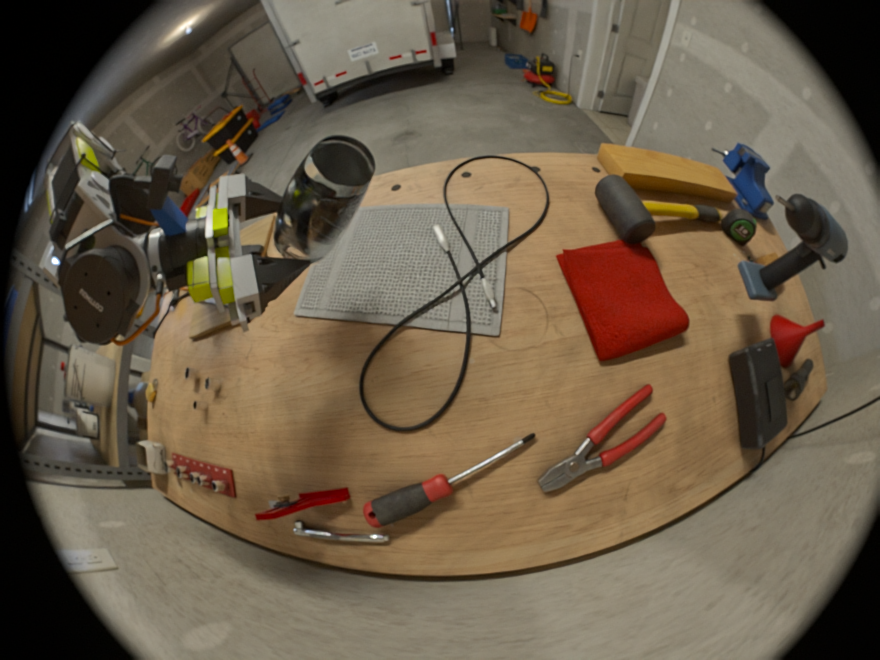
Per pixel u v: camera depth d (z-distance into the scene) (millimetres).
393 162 1669
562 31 1239
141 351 1589
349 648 103
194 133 2077
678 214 292
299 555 230
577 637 103
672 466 222
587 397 261
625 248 295
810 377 188
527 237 325
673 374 254
